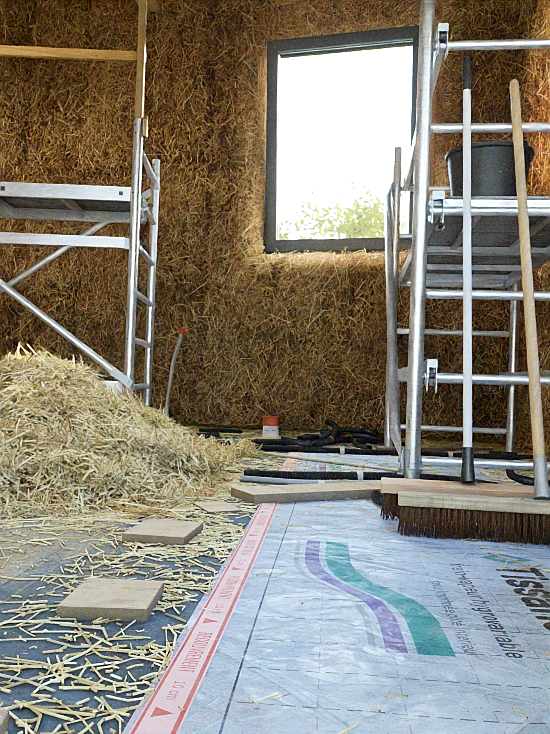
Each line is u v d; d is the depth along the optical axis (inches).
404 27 176.84
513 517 67.07
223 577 51.89
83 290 200.59
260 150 190.25
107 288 198.62
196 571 52.97
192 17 193.89
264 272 185.06
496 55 170.23
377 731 29.95
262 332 185.57
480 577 54.72
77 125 203.28
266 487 88.28
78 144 203.53
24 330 204.34
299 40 184.54
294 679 34.89
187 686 33.50
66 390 94.97
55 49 150.62
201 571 53.64
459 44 88.63
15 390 89.73
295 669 36.10
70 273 200.86
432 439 173.95
